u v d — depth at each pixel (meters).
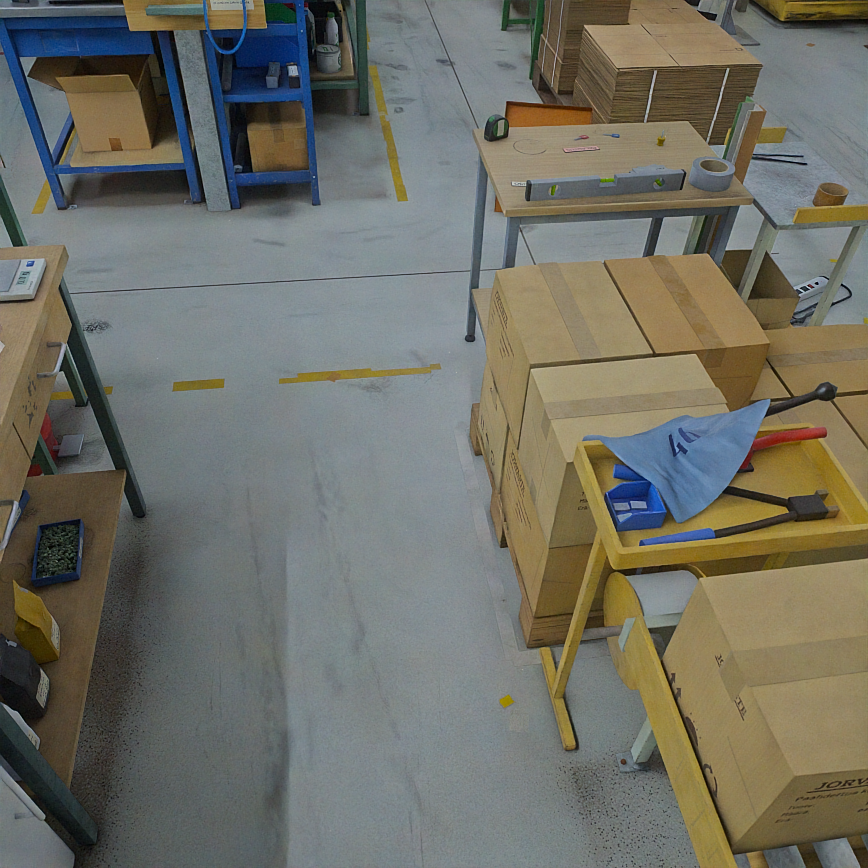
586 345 1.819
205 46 3.111
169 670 1.988
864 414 2.097
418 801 1.777
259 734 1.877
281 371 2.815
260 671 1.992
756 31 5.519
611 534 1.334
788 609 1.108
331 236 3.466
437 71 4.851
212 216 3.562
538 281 2.000
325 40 4.438
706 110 3.754
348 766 1.829
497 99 4.571
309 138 3.429
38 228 3.454
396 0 5.807
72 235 3.420
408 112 4.412
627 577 1.759
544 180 2.092
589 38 3.862
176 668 1.992
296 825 1.734
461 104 4.508
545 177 2.214
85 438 2.556
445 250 3.409
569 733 1.873
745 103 2.236
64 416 2.626
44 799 1.498
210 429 2.599
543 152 2.325
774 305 2.587
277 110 3.580
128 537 2.279
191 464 2.487
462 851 1.705
